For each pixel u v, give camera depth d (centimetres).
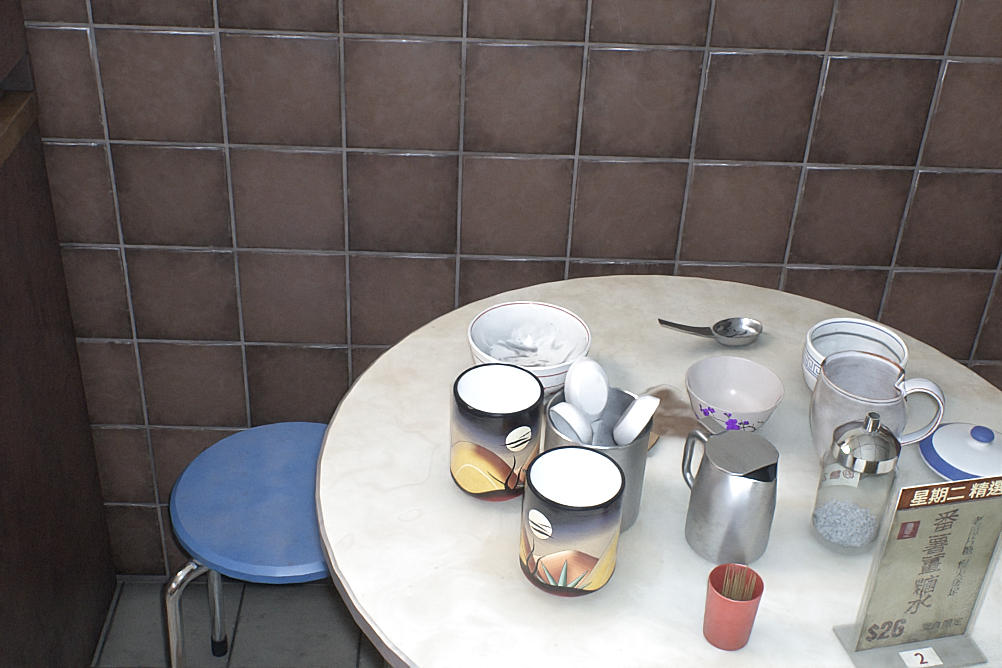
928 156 166.8
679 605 103.9
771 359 136.0
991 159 167.3
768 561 109.0
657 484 117.1
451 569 106.2
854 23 156.3
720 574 100.2
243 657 193.1
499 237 171.7
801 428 125.6
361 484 115.0
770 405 123.7
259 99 159.6
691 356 135.7
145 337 179.1
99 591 193.8
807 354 127.7
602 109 161.7
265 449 164.5
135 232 169.6
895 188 169.2
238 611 201.1
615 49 157.3
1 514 149.7
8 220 149.6
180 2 152.4
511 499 114.2
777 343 138.8
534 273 175.0
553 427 106.1
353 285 175.2
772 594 105.6
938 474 119.6
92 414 186.3
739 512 104.7
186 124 161.2
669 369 133.4
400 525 110.5
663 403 128.0
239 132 162.0
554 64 158.1
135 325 178.0
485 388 114.4
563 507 97.1
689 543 109.7
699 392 126.2
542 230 171.3
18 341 154.2
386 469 117.0
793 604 104.7
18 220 153.1
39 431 163.0
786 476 119.0
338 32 155.1
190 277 173.8
